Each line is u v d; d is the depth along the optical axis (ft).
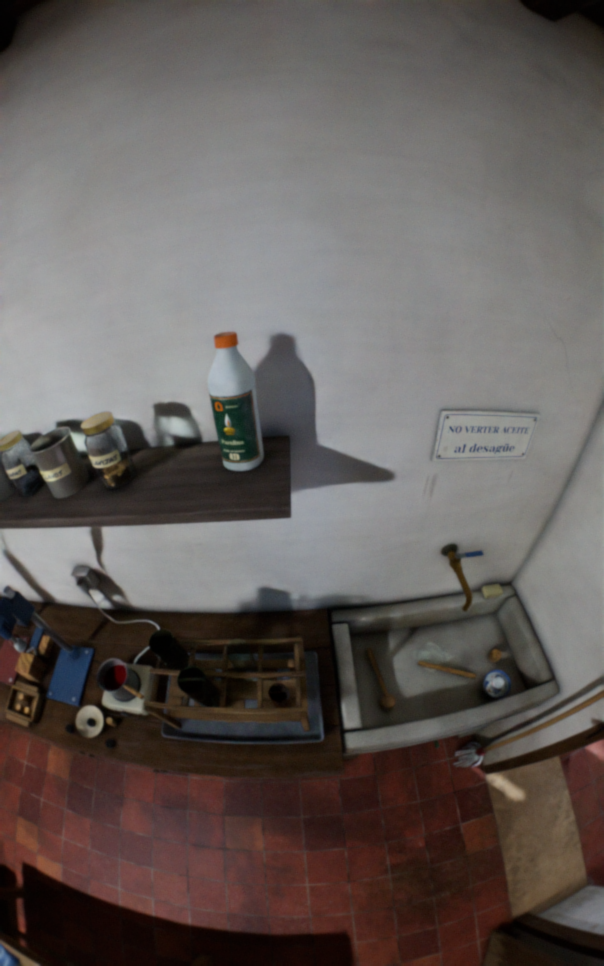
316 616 3.752
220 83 0.766
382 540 3.133
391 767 4.220
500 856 2.503
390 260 1.602
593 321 1.770
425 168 1.206
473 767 3.992
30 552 2.968
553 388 2.168
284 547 3.093
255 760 2.427
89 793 3.304
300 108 0.948
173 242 1.418
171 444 2.294
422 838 3.108
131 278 1.507
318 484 2.639
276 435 2.327
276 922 1.936
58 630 3.332
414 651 3.756
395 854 2.937
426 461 2.566
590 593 2.483
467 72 0.666
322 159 1.185
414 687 3.380
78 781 3.426
